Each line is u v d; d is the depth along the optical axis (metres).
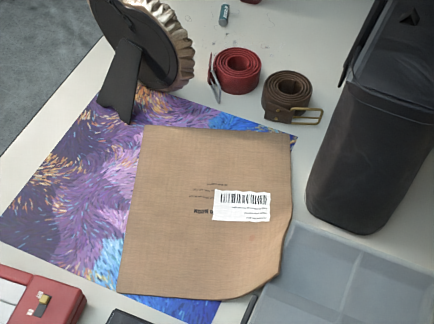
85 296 0.604
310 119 0.752
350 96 0.509
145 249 0.632
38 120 0.751
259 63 0.768
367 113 0.505
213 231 0.642
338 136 0.555
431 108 0.476
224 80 0.762
